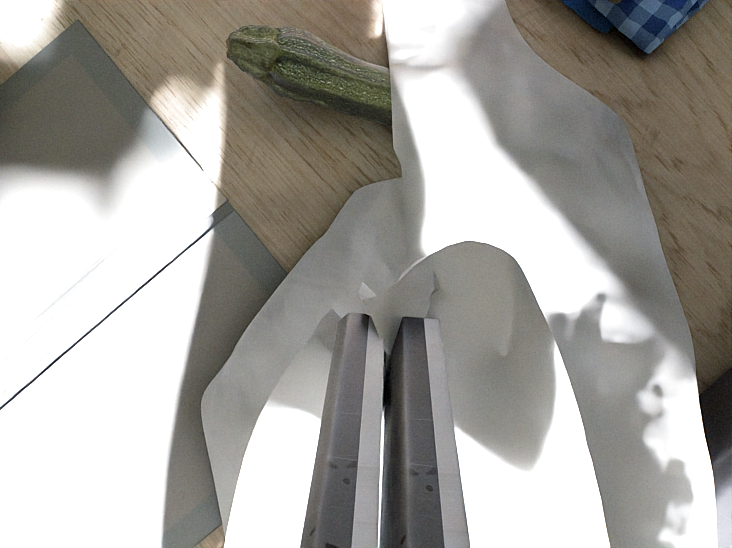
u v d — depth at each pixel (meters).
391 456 0.071
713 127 0.249
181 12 0.276
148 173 0.266
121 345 0.258
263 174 0.264
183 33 0.275
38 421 0.258
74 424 0.256
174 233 0.263
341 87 0.240
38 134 0.272
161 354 0.256
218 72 0.271
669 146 0.250
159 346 0.257
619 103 0.254
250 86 0.269
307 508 0.063
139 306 0.259
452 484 0.065
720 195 0.246
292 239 0.260
